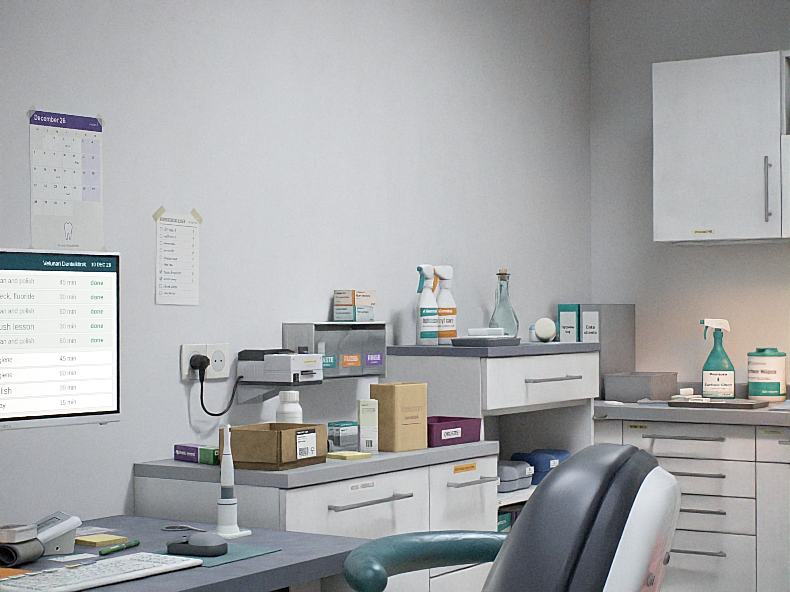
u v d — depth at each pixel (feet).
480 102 15.220
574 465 2.364
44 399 8.791
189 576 8.223
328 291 12.953
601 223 17.285
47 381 8.810
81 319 9.012
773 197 15.059
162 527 10.032
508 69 15.726
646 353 16.964
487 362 12.976
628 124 17.109
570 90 16.954
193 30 11.488
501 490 13.813
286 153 12.467
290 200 12.507
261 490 10.223
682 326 16.728
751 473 14.333
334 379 12.553
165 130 11.208
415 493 11.490
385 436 11.678
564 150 16.812
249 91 12.060
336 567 8.981
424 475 11.602
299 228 12.609
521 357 13.500
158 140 11.142
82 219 10.466
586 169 17.284
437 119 14.508
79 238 10.439
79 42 10.465
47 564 8.632
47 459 10.172
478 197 15.166
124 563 8.371
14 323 8.631
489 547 9.148
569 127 16.924
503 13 15.647
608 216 17.237
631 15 17.099
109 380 9.176
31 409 8.718
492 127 15.425
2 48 9.870
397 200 13.893
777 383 15.633
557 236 16.644
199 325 11.514
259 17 12.179
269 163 12.271
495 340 13.270
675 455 14.761
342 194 13.145
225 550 8.904
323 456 10.830
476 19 15.168
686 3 16.733
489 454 12.430
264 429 11.012
